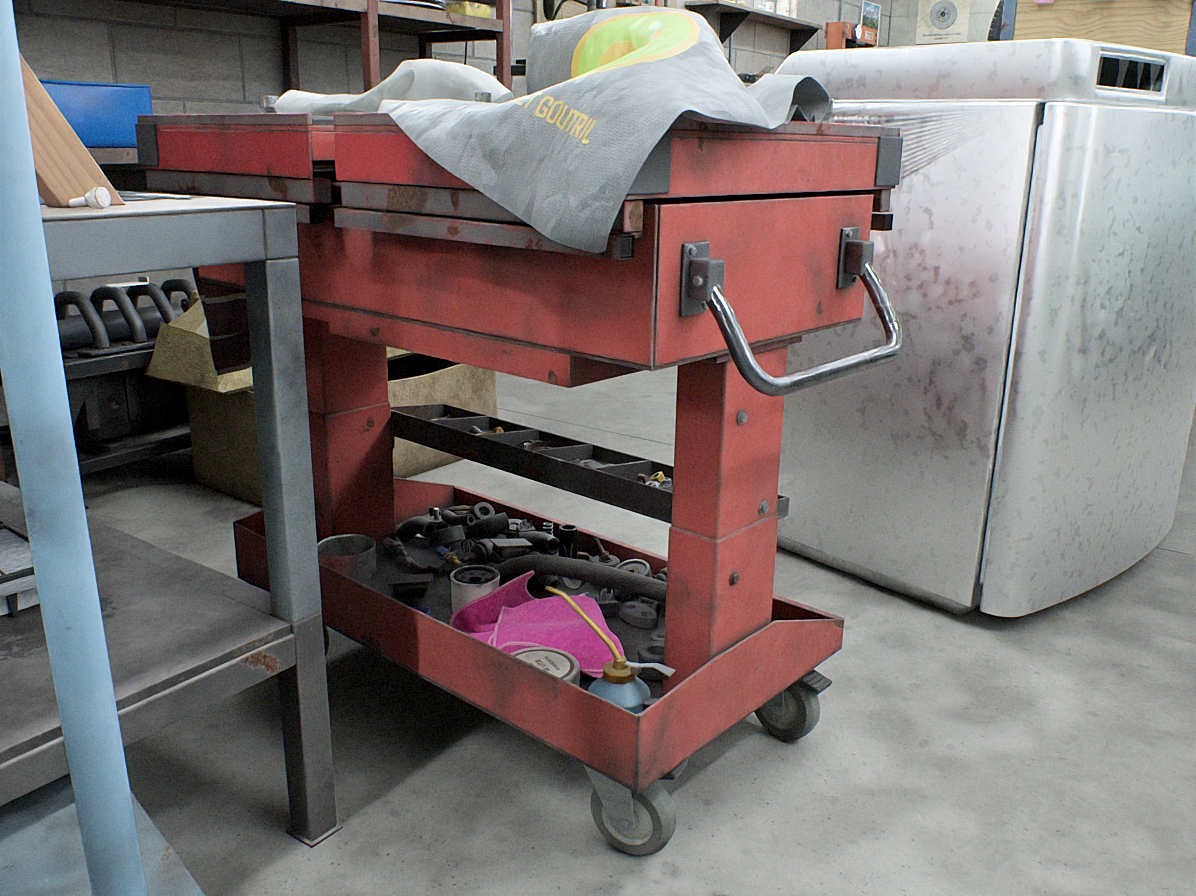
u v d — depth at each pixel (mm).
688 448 1124
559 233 874
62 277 842
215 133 1272
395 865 1170
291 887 1130
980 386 1688
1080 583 1824
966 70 1623
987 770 1373
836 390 1908
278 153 1190
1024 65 1553
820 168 1095
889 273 1780
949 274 1694
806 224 1102
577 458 1524
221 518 2213
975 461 1719
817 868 1180
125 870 655
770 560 1222
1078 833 1247
